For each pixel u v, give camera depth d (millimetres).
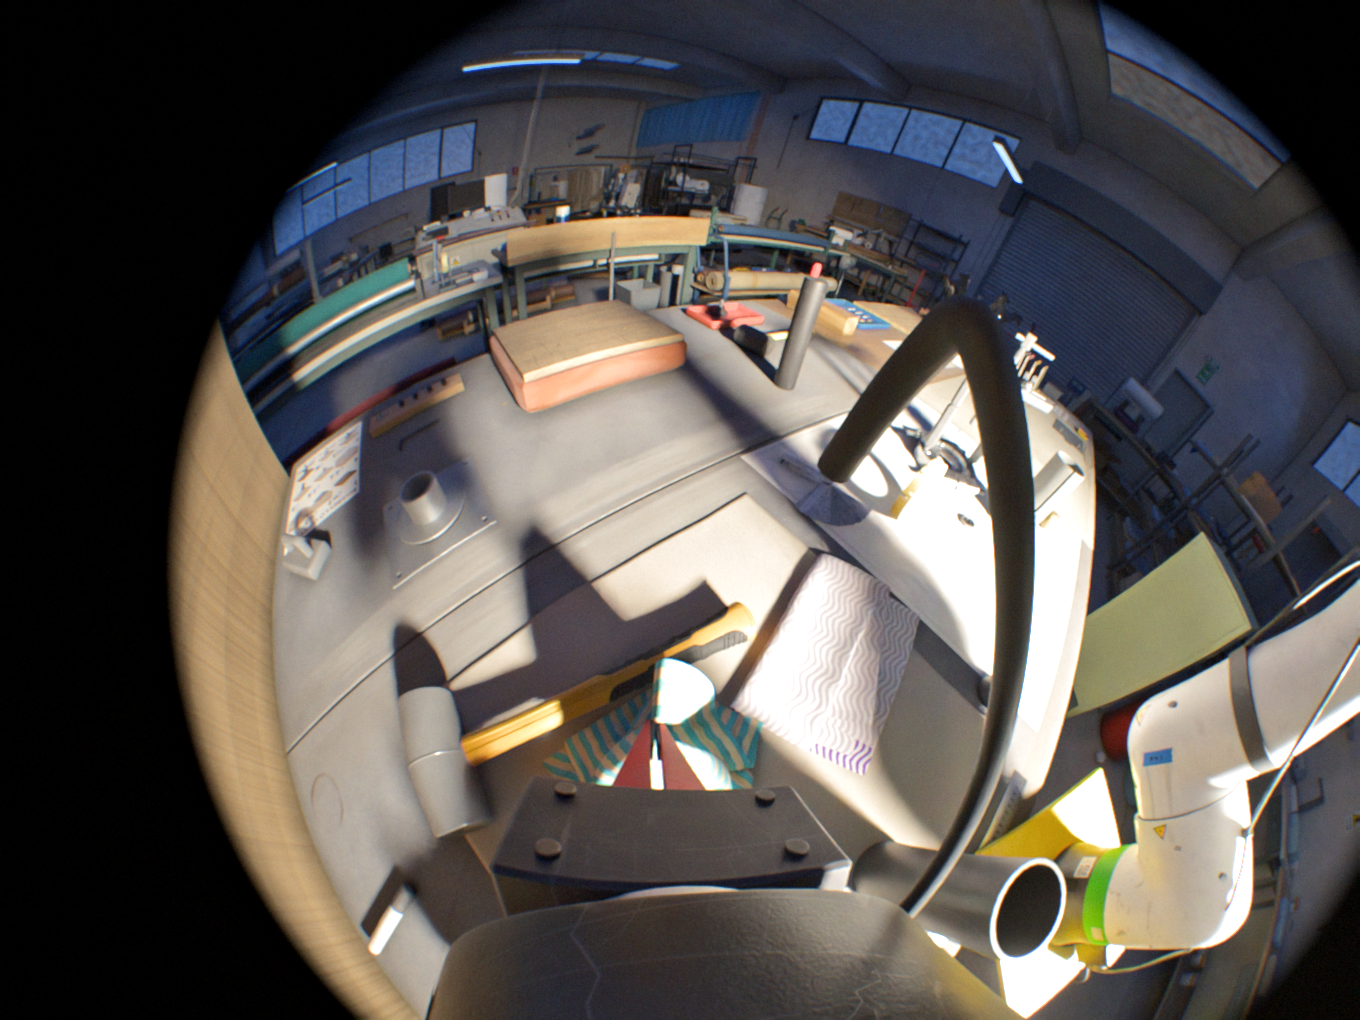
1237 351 2080
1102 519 3080
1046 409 570
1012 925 144
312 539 203
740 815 82
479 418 455
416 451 376
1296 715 81
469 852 173
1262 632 141
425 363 1607
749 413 646
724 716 332
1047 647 529
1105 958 157
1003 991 183
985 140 2709
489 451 426
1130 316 3126
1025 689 466
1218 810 130
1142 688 1110
